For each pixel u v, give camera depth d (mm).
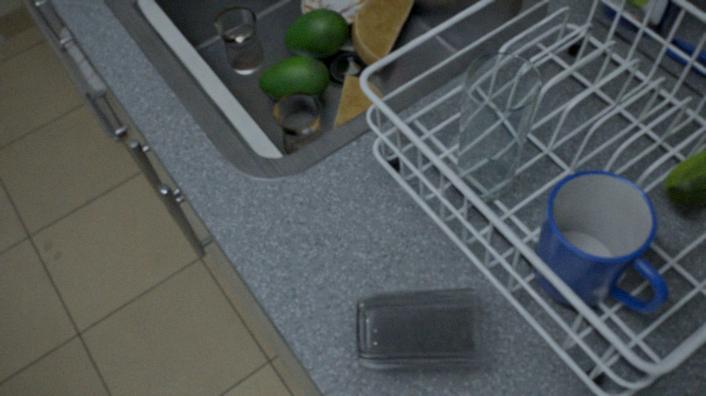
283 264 636
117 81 777
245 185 688
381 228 650
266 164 698
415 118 691
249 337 1547
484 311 598
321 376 576
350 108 908
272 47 1020
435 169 683
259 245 649
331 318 604
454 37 979
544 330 561
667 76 728
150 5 900
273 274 631
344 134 712
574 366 542
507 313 596
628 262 493
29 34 2141
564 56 753
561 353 549
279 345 1188
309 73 898
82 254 1694
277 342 1190
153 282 1638
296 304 613
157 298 1615
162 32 871
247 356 1523
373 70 596
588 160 677
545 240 527
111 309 1607
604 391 554
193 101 751
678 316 584
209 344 1544
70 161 1856
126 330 1576
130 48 805
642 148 680
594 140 689
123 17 833
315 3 1051
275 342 1242
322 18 943
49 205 1781
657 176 661
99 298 1625
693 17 772
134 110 752
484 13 891
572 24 745
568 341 524
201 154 713
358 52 976
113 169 1831
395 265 628
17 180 1832
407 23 1029
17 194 1807
